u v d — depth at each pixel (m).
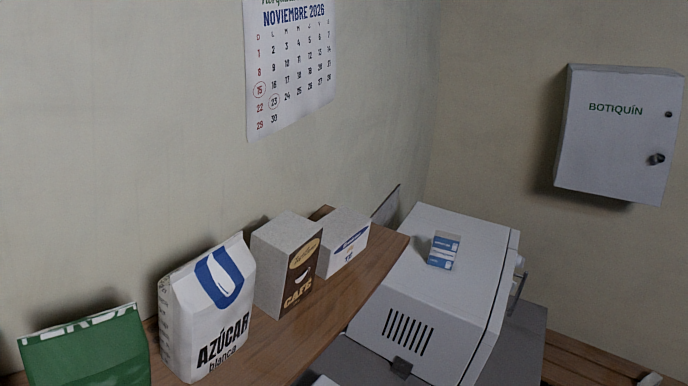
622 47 0.608
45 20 0.353
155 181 0.424
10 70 0.333
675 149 0.431
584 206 0.655
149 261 0.418
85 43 0.377
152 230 0.421
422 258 0.637
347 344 0.632
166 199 0.433
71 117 0.366
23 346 0.221
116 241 0.392
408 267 0.624
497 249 0.561
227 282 0.323
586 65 0.700
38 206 0.342
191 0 0.456
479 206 1.023
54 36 0.358
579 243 0.638
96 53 0.384
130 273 0.402
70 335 0.240
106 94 0.389
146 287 0.415
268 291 0.397
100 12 0.387
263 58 0.531
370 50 0.772
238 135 0.505
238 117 0.504
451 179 1.156
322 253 0.453
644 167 0.462
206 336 0.295
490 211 0.976
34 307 0.330
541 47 0.869
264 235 0.423
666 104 0.432
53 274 0.346
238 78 0.503
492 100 1.035
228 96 0.492
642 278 0.426
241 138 0.509
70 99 0.366
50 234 0.347
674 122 0.407
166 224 0.433
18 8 0.339
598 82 0.619
